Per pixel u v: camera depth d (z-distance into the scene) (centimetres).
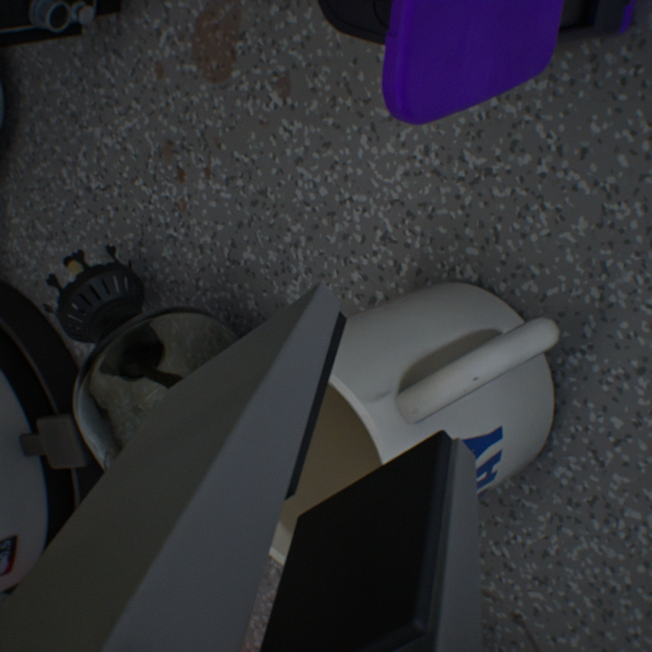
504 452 43.2
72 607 9.5
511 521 48.5
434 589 12.4
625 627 46.3
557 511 46.9
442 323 43.0
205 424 11.8
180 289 57.6
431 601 12.2
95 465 64.4
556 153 42.6
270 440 11.2
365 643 12.1
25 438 62.3
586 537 46.3
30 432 63.2
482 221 45.4
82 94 58.4
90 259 61.5
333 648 12.4
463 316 43.8
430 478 13.7
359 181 48.7
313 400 12.4
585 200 42.4
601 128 41.3
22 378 63.8
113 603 8.8
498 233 45.1
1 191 64.9
